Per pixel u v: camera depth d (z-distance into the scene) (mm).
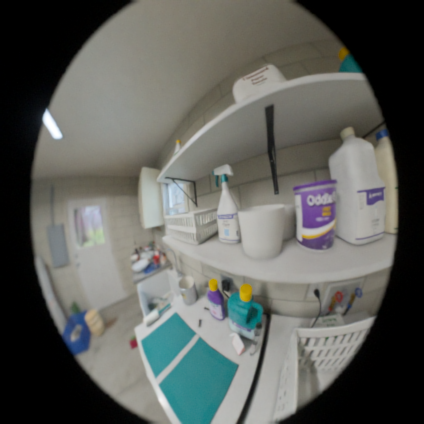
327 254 89
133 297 1067
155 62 190
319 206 112
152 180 1022
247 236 209
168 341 219
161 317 347
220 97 452
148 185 972
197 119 610
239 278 479
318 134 146
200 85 444
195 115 622
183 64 267
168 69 267
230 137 247
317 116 93
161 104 503
